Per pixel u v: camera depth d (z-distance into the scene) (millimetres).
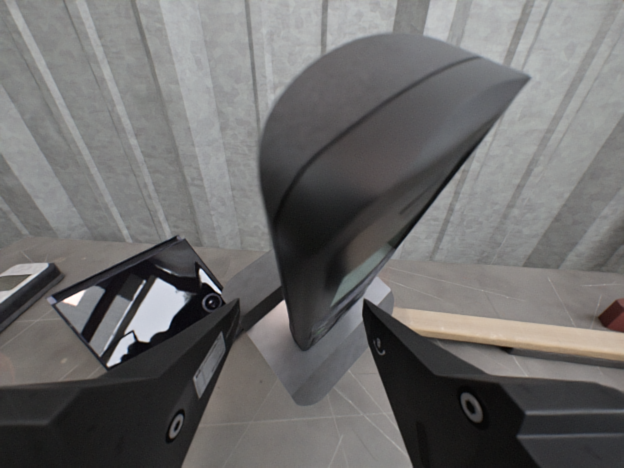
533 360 218
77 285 177
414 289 292
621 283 311
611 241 382
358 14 255
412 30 245
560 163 323
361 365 210
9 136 340
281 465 153
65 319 160
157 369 65
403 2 243
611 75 268
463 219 379
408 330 89
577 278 318
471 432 54
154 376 62
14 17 274
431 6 227
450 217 374
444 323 220
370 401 186
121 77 304
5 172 357
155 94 312
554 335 212
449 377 60
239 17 264
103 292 178
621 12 237
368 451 160
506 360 217
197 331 85
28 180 369
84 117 334
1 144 338
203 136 318
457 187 350
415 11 237
